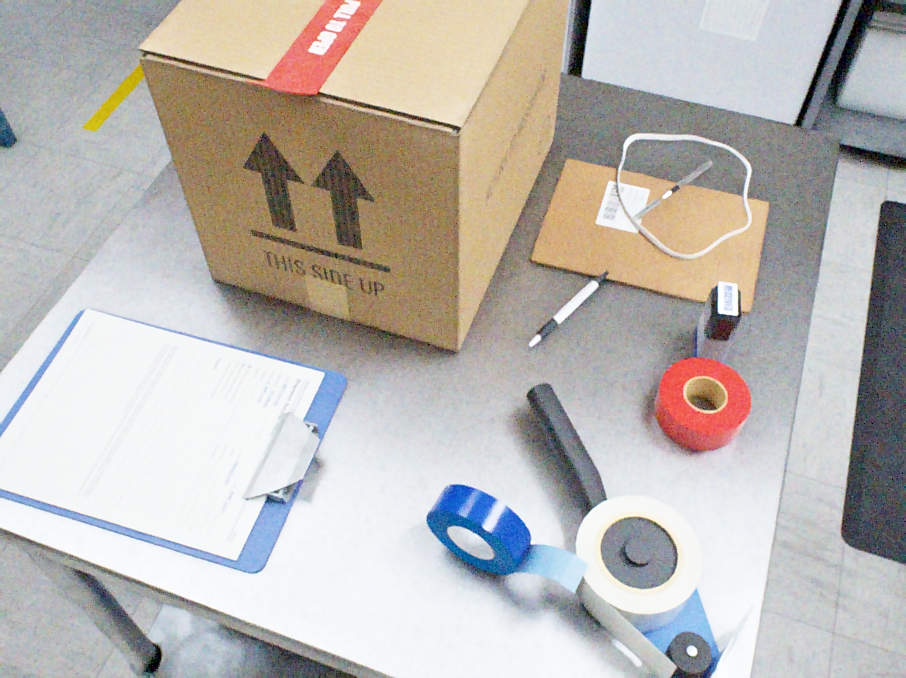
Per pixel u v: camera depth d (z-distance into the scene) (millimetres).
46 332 993
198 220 953
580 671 778
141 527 850
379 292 939
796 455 1878
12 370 964
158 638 1406
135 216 1097
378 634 797
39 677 1615
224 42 793
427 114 736
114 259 1056
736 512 865
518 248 1065
